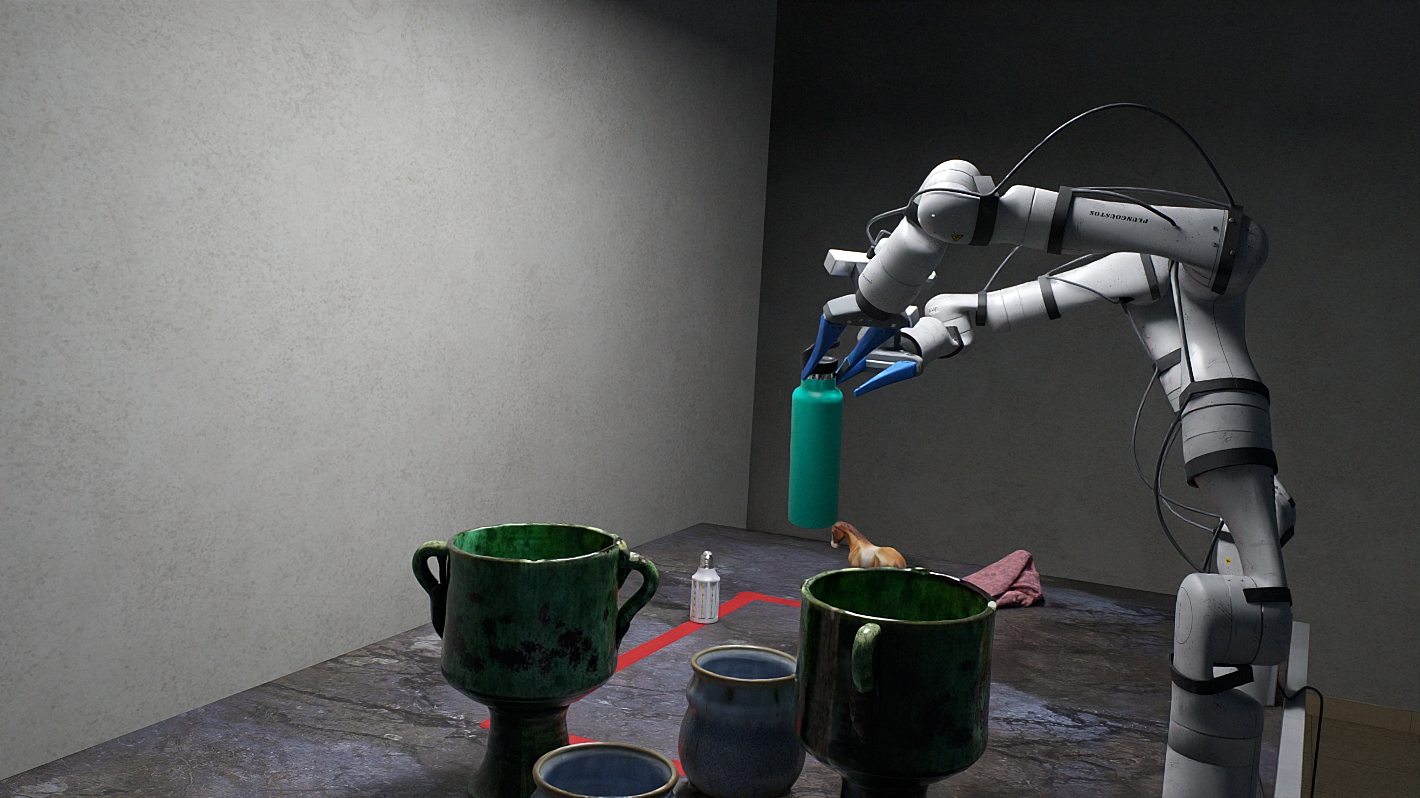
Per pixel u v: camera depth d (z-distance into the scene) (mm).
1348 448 3986
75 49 1522
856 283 1698
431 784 1500
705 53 3051
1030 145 4329
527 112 2395
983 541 4500
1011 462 4437
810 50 4636
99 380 1597
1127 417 4261
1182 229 1446
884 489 4641
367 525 2091
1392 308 3906
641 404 2926
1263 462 1359
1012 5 4320
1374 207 3906
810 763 1626
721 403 3333
